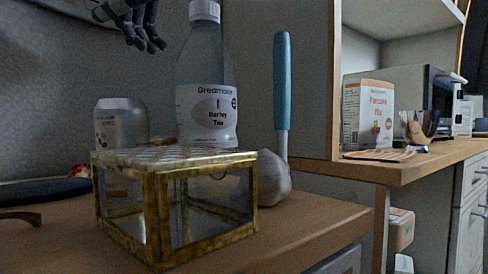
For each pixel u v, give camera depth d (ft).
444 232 2.190
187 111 0.897
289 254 0.580
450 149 2.006
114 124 0.837
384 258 1.281
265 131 1.767
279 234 0.637
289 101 1.339
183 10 1.825
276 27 1.614
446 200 2.162
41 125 1.371
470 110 3.524
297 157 1.589
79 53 1.448
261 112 1.779
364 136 1.857
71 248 0.562
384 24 3.003
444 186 2.166
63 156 1.435
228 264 0.502
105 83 1.543
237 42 1.897
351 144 1.883
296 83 1.540
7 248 0.596
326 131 1.418
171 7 1.765
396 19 2.843
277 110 1.329
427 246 2.298
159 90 1.767
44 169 1.391
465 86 7.711
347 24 3.032
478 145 2.443
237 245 0.581
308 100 1.489
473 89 8.488
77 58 1.443
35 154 1.367
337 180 1.399
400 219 1.747
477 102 4.598
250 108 1.858
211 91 0.889
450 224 2.199
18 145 1.334
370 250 1.298
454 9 2.712
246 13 1.801
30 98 1.346
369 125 1.875
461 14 2.896
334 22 1.326
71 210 0.813
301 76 1.510
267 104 1.731
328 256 0.693
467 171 2.185
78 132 1.472
